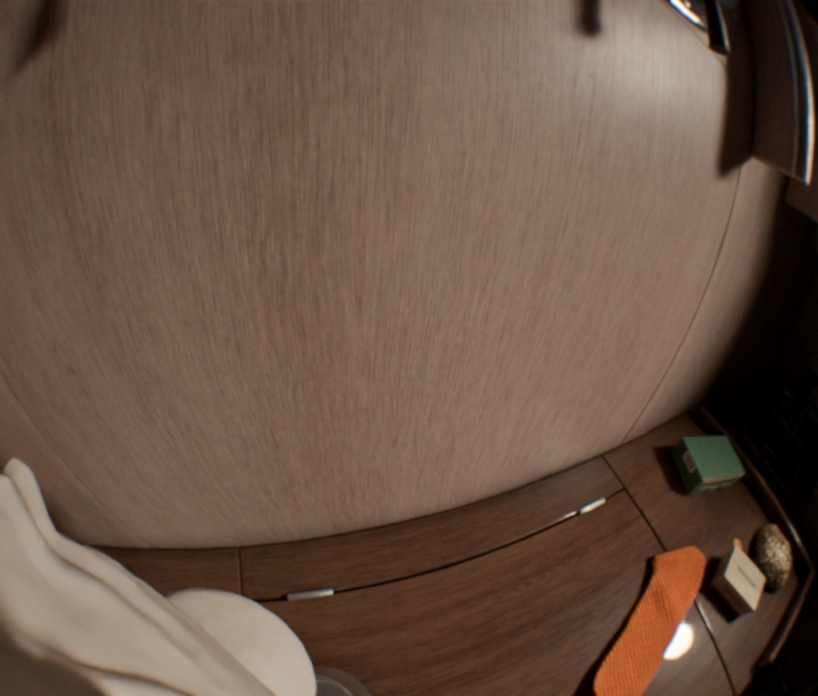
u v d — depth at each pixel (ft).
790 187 0.609
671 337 0.929
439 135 0.416
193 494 0.756
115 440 0.584
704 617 0.581
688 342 1.007
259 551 0.968
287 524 0.948
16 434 0.479
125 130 0.286
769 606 0.422
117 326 0.449
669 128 0.449
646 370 0.997
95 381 0.490
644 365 0.970
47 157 0.248
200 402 0.589
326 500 0.904
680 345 0.998
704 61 0.318
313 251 0.481
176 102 0.292
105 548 0.834
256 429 0.668
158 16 0.197
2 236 0.268
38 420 0.485
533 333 0.708
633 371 0.965
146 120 0.291
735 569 0.616
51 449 0.543
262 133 0.358
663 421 1.442
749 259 0.843
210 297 0.477
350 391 0.670
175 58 0.252
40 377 0.437
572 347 0.779
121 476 0.655
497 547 1.014
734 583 0.571
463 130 0.417
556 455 1.149
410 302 0.580
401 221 0.487
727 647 0.410
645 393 1.112
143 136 0.303
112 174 0.315
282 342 0.562
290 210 0.435
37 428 0.501
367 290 0.545
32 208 0.278
